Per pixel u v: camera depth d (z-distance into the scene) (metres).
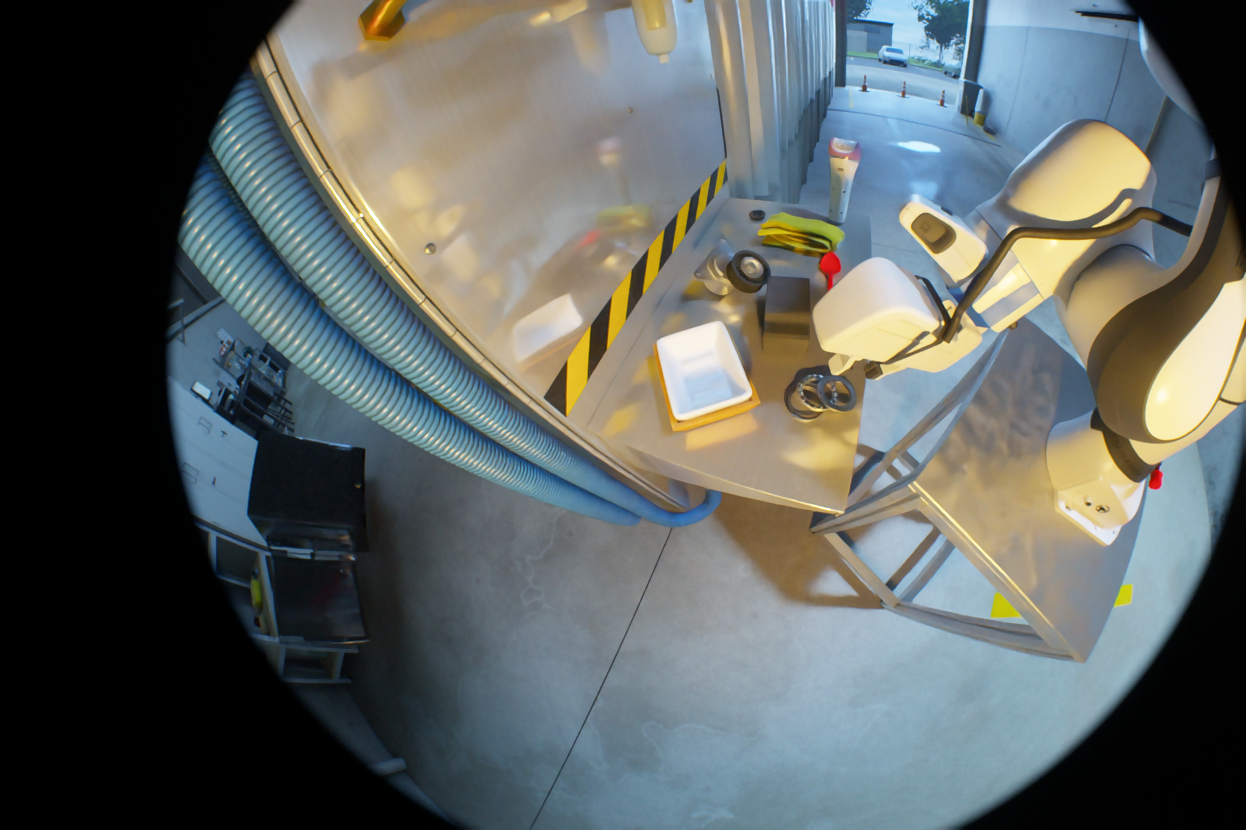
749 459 0.328
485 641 0.785
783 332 0.376
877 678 0.619
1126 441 0.148
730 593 0.916
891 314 0.182
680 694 0.686
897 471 1.080
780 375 0.385
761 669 0.725
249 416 1.097
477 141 0.162
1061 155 0.093
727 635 0.820
